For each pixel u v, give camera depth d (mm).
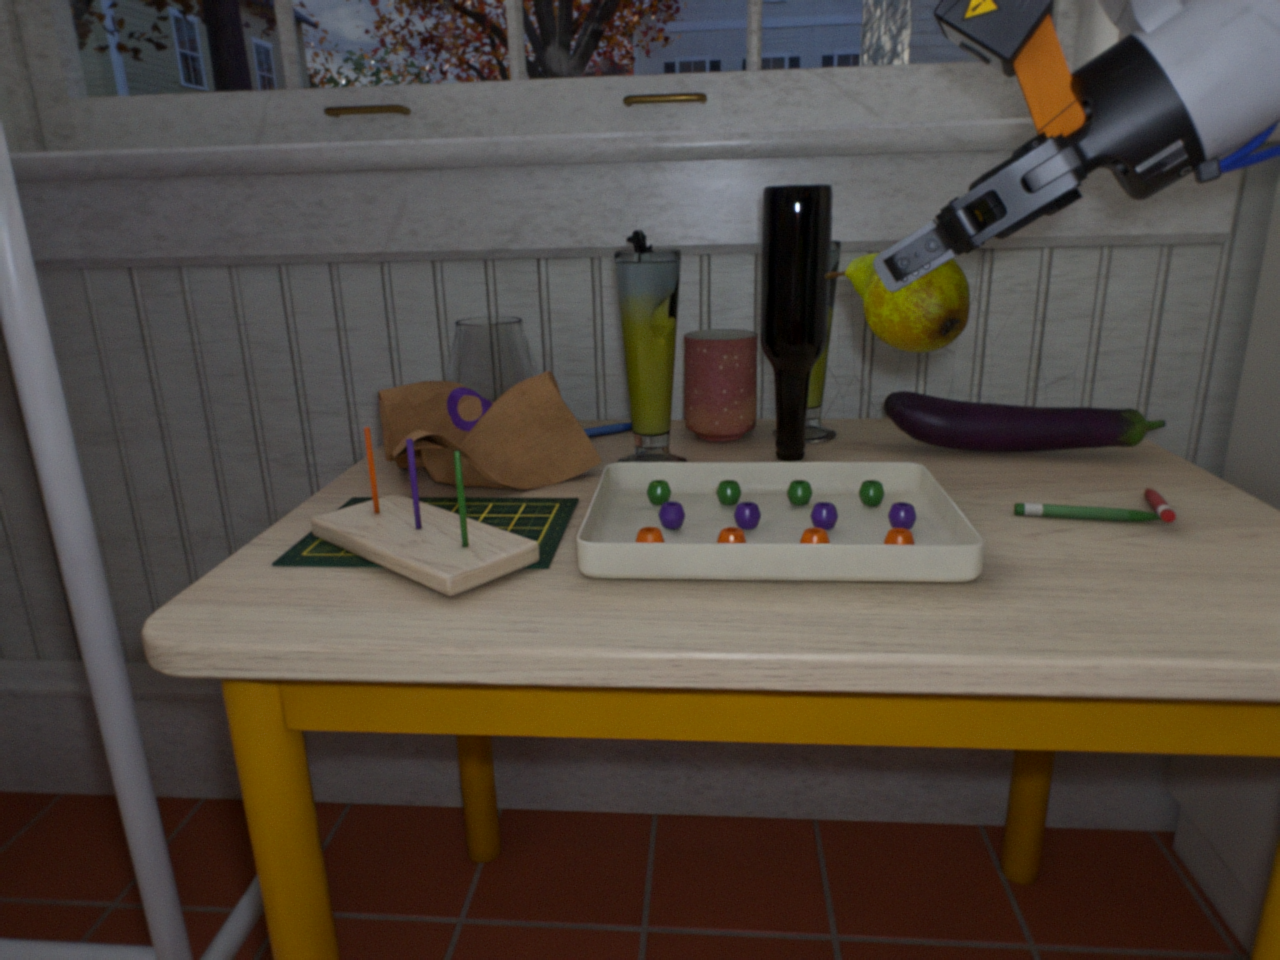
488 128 999
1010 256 876
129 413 1009
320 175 896
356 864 1030
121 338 982
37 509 1057
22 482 1048
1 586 1095
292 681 512
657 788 1088
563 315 932
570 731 507
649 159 846
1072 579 509
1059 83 438
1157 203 838
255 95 1009
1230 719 469
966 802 1057
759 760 1063
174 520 1046
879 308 485
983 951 888
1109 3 444
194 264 942
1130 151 415
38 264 954
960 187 848
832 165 852
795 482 633
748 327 919
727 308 915
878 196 857
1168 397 905
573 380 953
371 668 456
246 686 503
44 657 1123
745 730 497
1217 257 860
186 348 979
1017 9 419
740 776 1073
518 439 723
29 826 1110
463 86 987
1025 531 584
